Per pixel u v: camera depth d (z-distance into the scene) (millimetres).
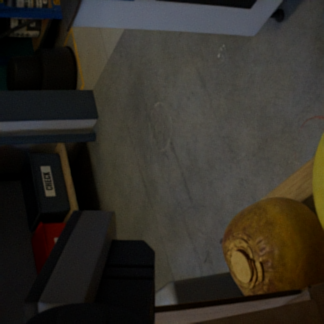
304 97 1937
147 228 3097
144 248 90
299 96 1960
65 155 3612
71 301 64
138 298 74
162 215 2932
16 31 4172
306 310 283
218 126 2431
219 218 2458
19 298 3625
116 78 3375
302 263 541
